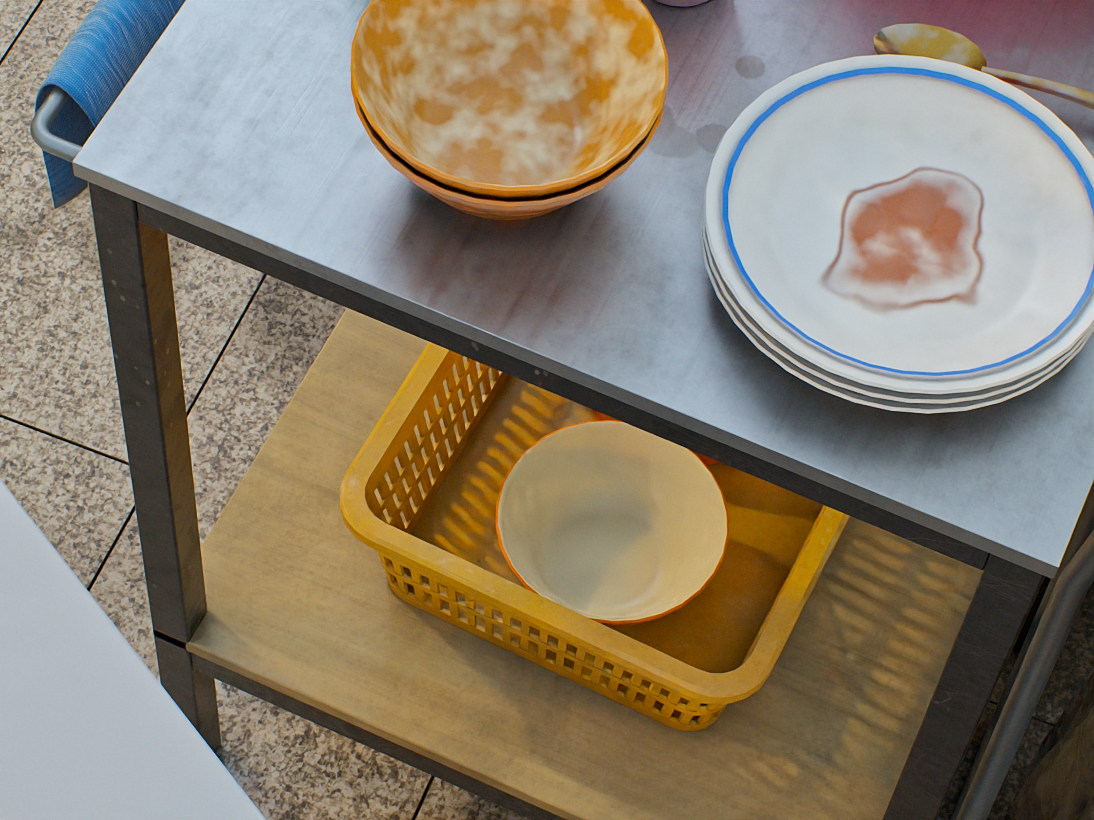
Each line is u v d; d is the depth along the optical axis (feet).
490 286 4.330
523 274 4.347
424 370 5.763
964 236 4.331
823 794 5.711
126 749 3.380
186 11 4.602
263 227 4.368
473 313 4.300
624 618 5.727
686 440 4.312
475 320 4.293
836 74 4.428
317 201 4.402
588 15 4.400
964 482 4.181
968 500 4.164
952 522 4.141
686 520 5.909
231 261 7.204
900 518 4.222
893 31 4.628
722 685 5.397
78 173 4.438
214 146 4.450
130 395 5.016
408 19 4.366
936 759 4.783
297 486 6.044
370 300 4.390
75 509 6.769
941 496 4.165
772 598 5.943
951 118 4.441
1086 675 6.679
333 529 5.990
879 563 6.022
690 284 4.355
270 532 5.977
